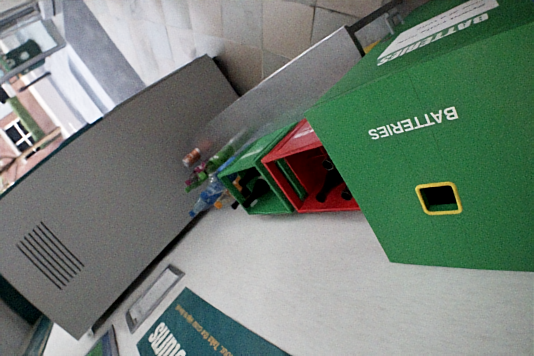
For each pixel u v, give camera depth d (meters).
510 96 0.199
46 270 1.050
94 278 1.190
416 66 0.243
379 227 0.455
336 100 0.336
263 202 1.023
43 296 1.023
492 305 0.310
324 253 0.668
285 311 0.582
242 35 1.539
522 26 0.157
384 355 0.364
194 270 1.073
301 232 0.817
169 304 0.955
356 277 0.537
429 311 0.374
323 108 0.358
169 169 1.506
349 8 1.072
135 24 2.065
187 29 1.765
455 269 0.399
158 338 0.791
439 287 0.395
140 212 1.380
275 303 0.625
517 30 0.161
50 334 1.773
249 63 1.673
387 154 0.343
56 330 1.746
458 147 0.271
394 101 0.286
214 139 1.303
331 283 0.569
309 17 1.218
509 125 0.216
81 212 1.189
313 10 1.178
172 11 1.712
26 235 1.011
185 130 1.588
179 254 1.353
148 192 1.418
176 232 1.496
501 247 0.311
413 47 0.317
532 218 0.255
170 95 1.543
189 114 1.612
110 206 1.284
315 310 0.532
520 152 0.224
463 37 0.224
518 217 0.268
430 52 0.251
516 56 0.175
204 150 1.450
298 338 0.496
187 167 1.464
